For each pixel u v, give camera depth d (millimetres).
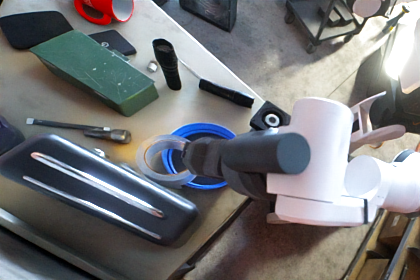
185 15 1603
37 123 487
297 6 1896
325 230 1655
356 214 252
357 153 1984
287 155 180
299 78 1913
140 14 641
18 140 459
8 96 483
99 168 397
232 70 1652
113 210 390
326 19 1703
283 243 1494
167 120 598
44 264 398
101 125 535
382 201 289
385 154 2137
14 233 441
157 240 409
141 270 499
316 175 214
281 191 220
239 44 1736
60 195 371
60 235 462
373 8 634
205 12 1637
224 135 644
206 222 577
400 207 350
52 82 519
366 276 1447
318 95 1958
